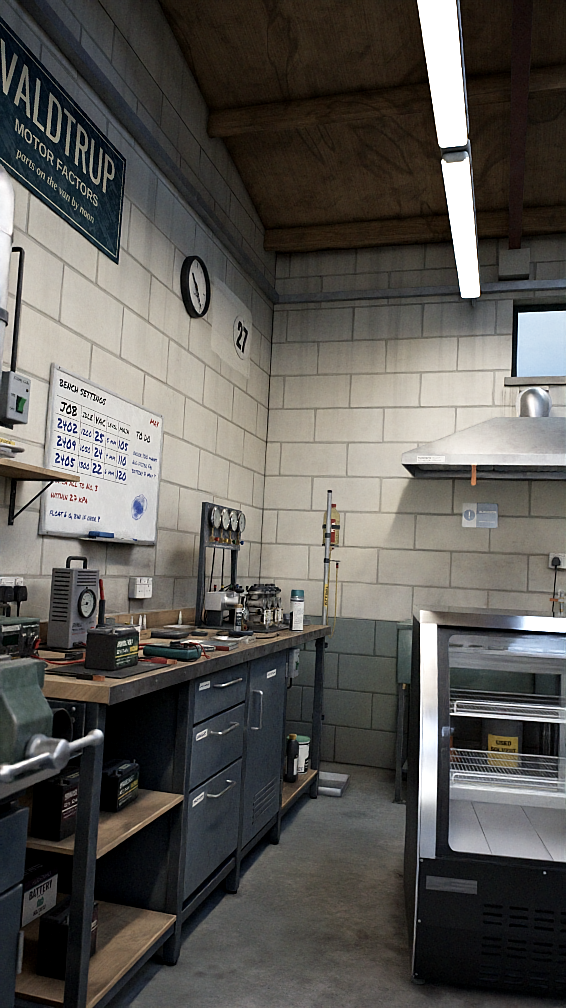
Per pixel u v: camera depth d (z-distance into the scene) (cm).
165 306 353.2
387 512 480.1
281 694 328.7
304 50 354.9
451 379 475.9
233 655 259.5
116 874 235.0
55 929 190.1
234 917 259.4
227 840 267.5
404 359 485.5
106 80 287.4
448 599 464.3
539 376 458.2
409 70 359.8
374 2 327.4
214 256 410.0
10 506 245.4
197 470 395.1
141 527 332.8
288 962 231.7
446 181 302.2
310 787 398.2
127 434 318.3
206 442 406.0
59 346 270.9
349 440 491.0
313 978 223.3
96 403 293.7
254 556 488.6
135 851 233.9
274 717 319.4
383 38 344.3
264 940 244.5
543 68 349.8
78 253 281.2
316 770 397.2
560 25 328.9
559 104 370.1
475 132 393.1
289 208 468.4
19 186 246.7
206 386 403.6
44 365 262.4
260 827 304.4
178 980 218.6
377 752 468.2
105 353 301.9
